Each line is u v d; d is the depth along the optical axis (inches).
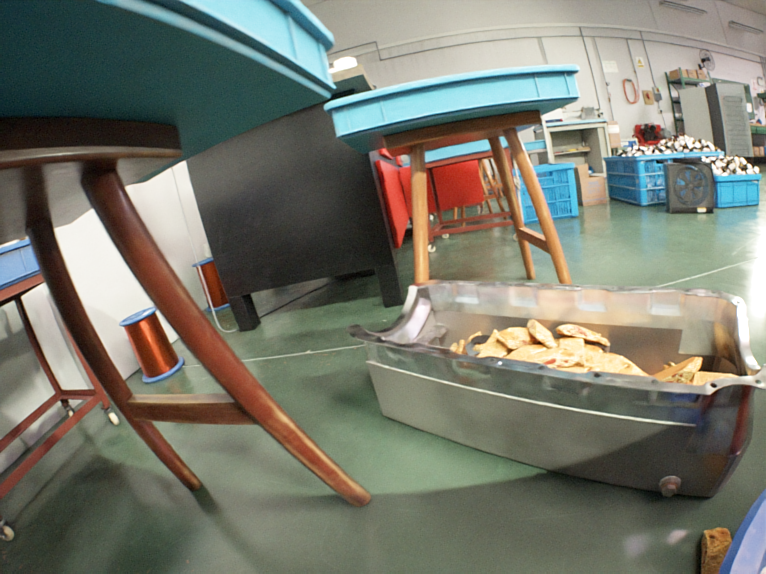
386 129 23.81
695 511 8.38
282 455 20.16
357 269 41.99
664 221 52.57
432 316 26.64
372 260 41.45
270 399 11.86
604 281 34.88
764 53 113.50
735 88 92.54
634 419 10.47
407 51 163.47
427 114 22.72
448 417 17.83
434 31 157.90
